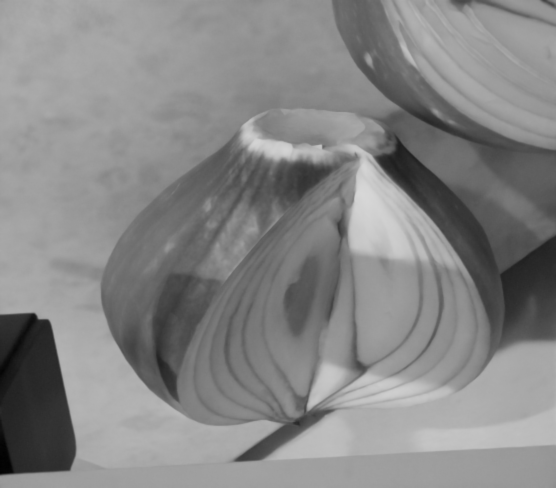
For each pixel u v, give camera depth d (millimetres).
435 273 229
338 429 335
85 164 260
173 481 130
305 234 224
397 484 125
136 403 309
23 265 274
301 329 245
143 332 226
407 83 200
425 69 197
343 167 219
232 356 233
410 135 271
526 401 297
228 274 216
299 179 217
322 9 247
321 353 255
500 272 304
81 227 270
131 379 303
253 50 250
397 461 132
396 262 231
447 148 276
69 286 280
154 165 264
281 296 232
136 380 303
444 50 200
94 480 132
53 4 235
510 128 203
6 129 251
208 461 328
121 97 251
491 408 303
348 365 253
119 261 236
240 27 246
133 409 310
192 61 249
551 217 295
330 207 224
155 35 244
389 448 318
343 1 207
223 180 222
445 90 198
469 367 240
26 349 186
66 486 131
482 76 202
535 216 294
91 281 281
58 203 265
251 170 219
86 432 312
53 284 279
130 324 229
